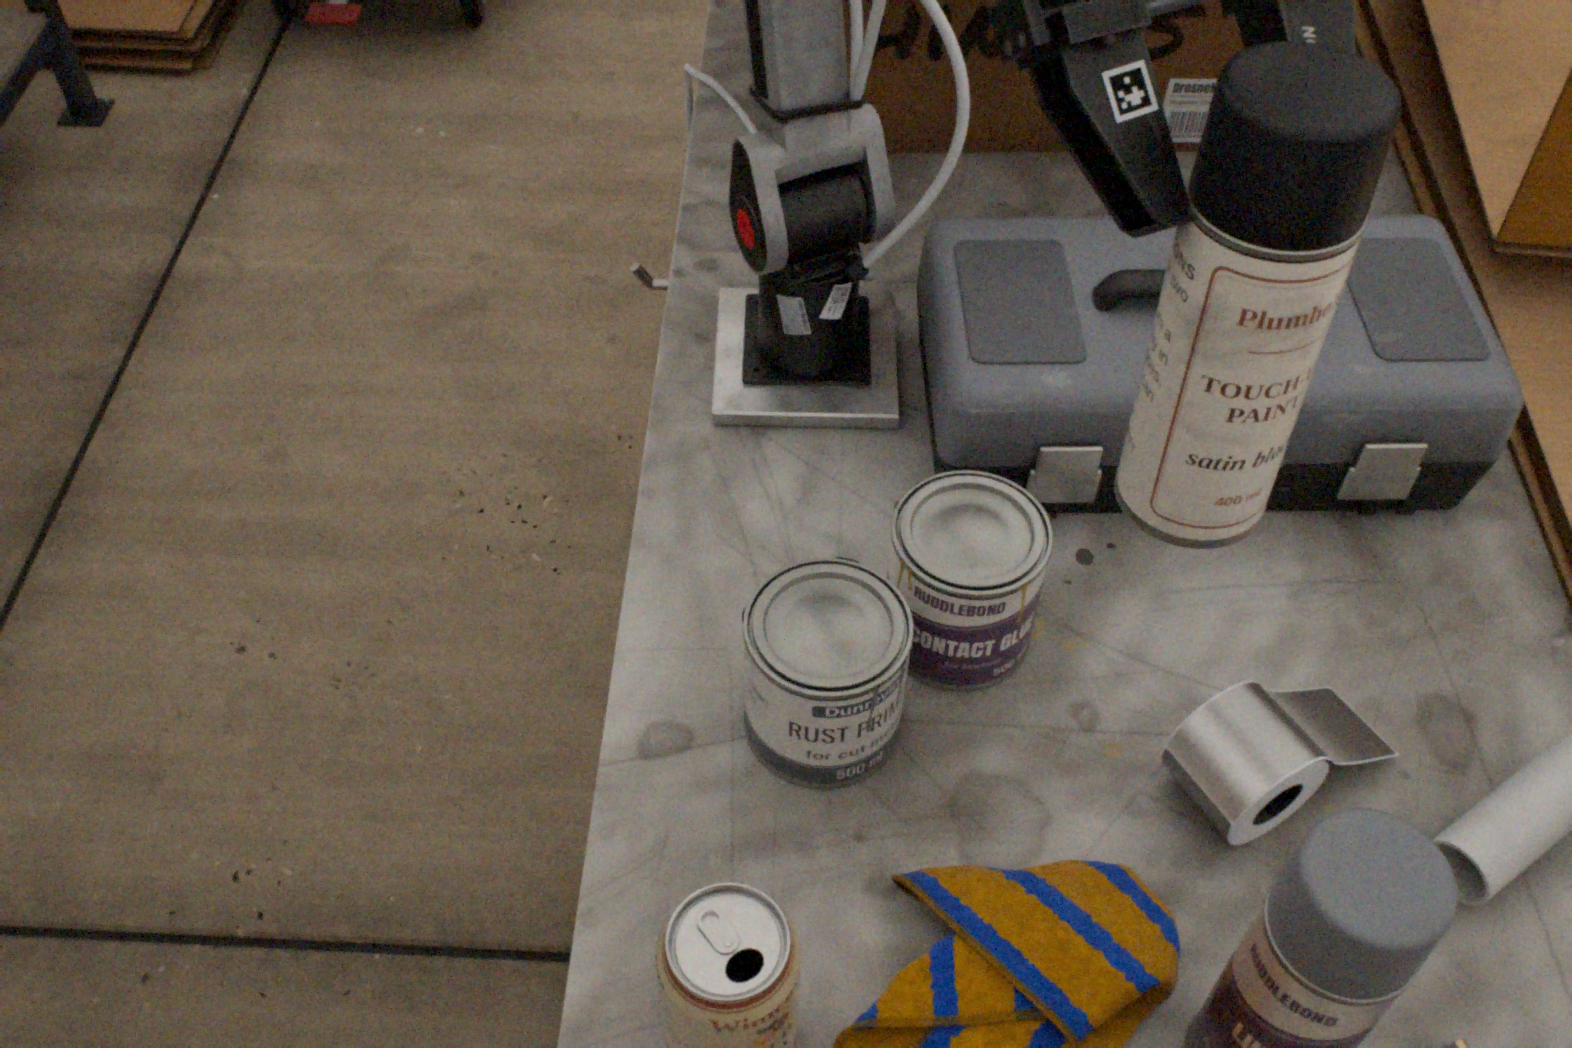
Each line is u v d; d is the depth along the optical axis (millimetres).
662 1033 751
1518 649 913
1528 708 885
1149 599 933
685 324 1090
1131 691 889
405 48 2875
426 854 1775
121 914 1719
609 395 2276
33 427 2214
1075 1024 724
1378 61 1315
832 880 806
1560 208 1021
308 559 2061
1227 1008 679
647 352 2338
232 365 2305
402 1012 1650
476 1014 1650
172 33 2751
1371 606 933
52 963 1680
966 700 883
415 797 1824
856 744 812
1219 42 1158
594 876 806
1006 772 851
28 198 2561
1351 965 586
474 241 2506
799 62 884
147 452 2185
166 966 1680
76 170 2614
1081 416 900
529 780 1841
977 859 816
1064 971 740
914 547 833
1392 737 871
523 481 2160
